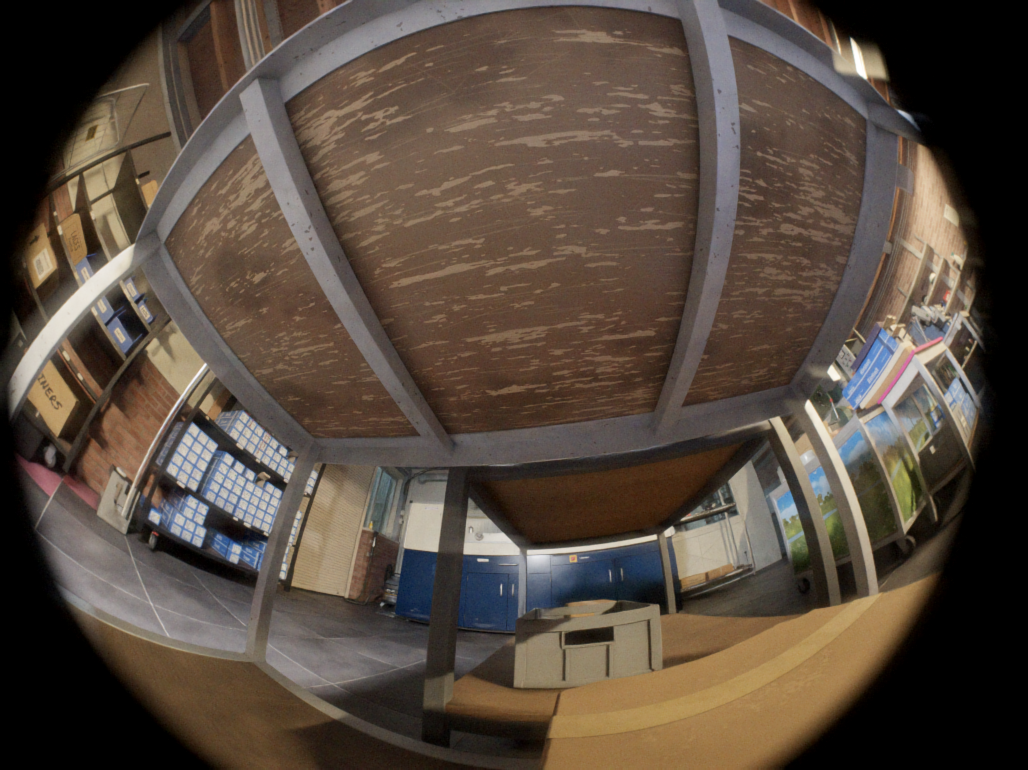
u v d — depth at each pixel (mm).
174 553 676
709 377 380
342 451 585
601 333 334
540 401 436
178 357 1301
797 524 793
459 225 247
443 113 165
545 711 198
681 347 314
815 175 115
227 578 977
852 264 162
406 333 348
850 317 199
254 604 277
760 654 80
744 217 195
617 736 56
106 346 449
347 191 214
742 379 378
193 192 159
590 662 313
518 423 482
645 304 298
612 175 199
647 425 469
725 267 214
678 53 89
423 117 167
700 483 735
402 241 258
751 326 298
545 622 398
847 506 167
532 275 284
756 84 76
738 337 315
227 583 879
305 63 98
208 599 494
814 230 166
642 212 220
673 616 747
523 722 181
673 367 347
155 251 186
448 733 177
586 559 2168
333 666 533
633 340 338
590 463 506
